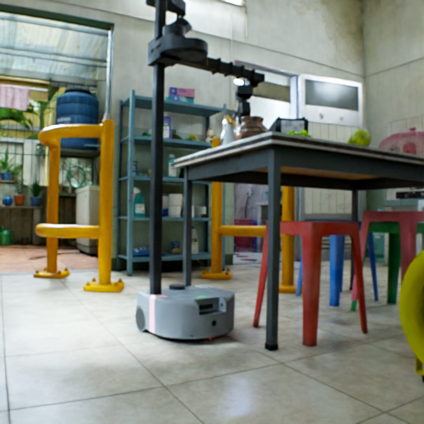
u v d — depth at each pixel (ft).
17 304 6.571
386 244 12.847
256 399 3.252
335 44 15.036
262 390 3.432
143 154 11.479
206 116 12.239
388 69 14.767
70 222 21.331
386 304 6.926
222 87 12.678
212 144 10.162
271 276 4.504
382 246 13.637
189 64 5.199
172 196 10.949
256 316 5.513
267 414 2.983
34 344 4.529
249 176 7.081
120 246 11.185
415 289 3.466
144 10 11.430
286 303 7.094
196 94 12.250
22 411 2.897
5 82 19.581
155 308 4.852
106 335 5.011
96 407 3.044
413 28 13.698
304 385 3.528
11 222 19.927
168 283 9.155
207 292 5.294
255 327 5.506
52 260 9.720
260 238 19.663
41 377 3.580
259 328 5.455
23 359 4.020
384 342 4.744
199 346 4.658
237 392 3.392
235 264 12.966
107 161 8.178
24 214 20.225
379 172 5.362
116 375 3.719
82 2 10.580
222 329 4.858
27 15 10.425
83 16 10.605
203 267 12.210
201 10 12.309
